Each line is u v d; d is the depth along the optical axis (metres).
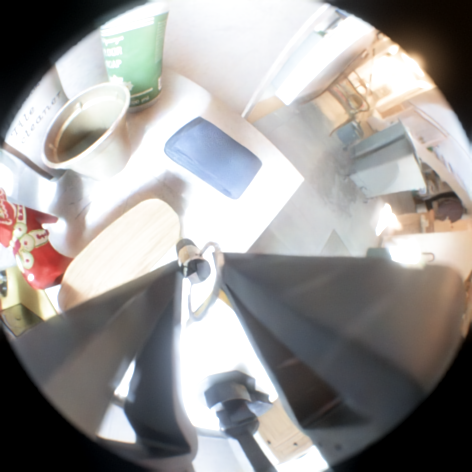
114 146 0.102
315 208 1.305
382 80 2.020
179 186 0.174
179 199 0.173
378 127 1.975
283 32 0.228
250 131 0.205
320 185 1.346
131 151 0.156
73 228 0.130
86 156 0.077
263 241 1.133
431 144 1.111
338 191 1.430
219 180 0.162
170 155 0.163
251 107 0.800
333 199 1.393
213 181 0.168
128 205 0.155
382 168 0.989
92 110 0.088
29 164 0.056
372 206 1.675
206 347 0.355
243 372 0.380
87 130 0.105
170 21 0.079
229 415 0.248
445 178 1.180
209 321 0.362
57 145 0.071
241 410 0.263
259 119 1.192
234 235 0.191
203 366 0.347
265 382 0.400
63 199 0.124
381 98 2.565
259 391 0.387
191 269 0.065
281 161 0.217
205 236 0.180
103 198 0.145
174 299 0.053
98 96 0.078
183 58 0.212
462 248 0.438
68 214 0.127
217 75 0.361
